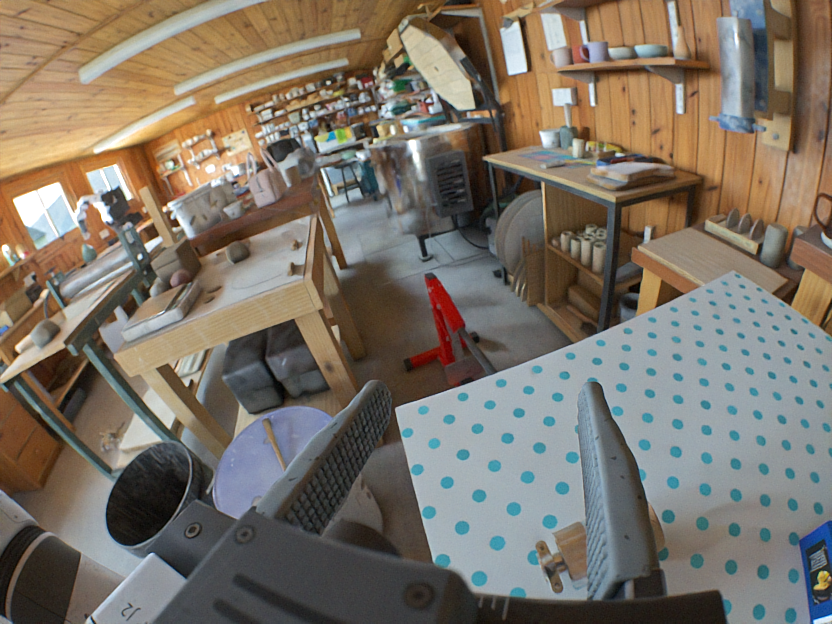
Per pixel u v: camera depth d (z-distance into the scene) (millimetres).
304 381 1212
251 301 778
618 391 278
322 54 3019
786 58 323
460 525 223
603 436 80
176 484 928
